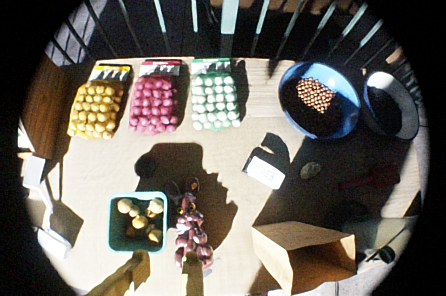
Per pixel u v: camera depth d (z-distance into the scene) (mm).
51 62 377
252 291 369
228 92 454
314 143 471
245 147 454
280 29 1365
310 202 429
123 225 367
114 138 435
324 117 451
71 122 392
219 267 378
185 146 443
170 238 387
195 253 195
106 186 404
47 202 380
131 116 428
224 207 413
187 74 498
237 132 463
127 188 407
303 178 426
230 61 520
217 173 432
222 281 371
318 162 458
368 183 454
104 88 431
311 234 267
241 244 394
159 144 440
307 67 456
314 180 445
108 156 423
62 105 438
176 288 360
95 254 363
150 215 366
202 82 449
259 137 464
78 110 427
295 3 1078
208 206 411
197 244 343
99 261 360
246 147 454
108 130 440
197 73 476
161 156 433
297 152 461
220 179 429
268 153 454
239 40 1298
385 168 452
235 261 384
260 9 1029
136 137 440
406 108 477
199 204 410
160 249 324
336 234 245
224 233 398
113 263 362
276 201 425
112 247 319
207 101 461
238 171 437
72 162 411
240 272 378
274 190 431
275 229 339
